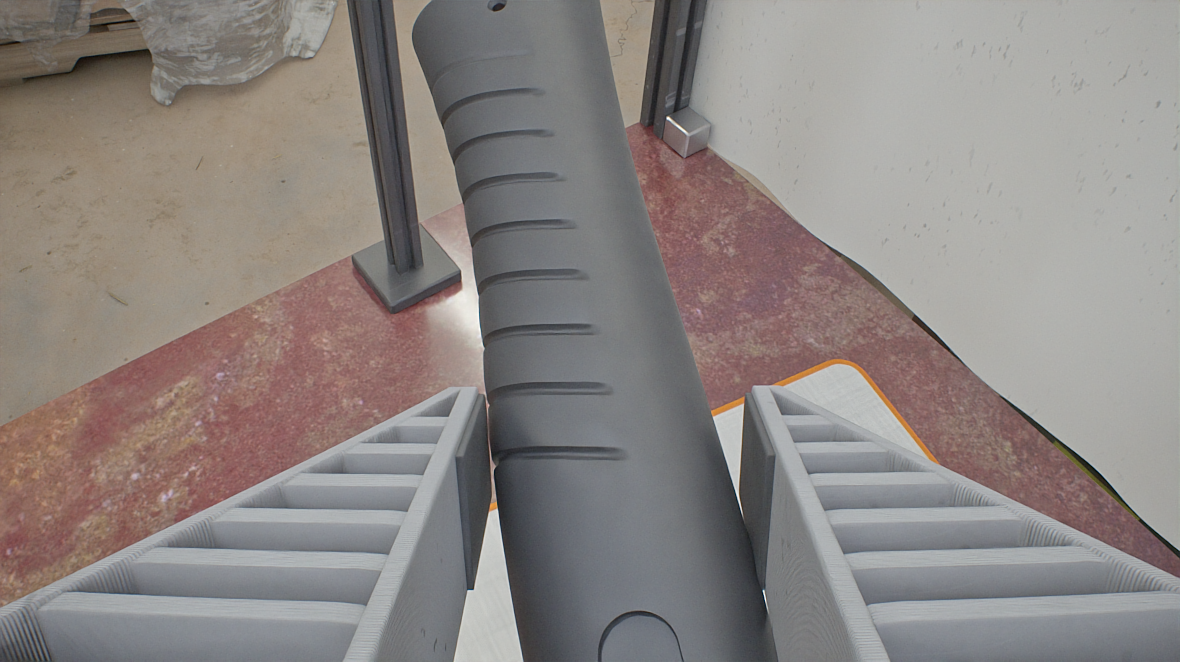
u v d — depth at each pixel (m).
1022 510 0.092
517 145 0.153
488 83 0.161
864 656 0.070
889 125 0.616
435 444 0.111
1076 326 0.562
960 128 0.573
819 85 0.651
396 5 2.187
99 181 1.762
